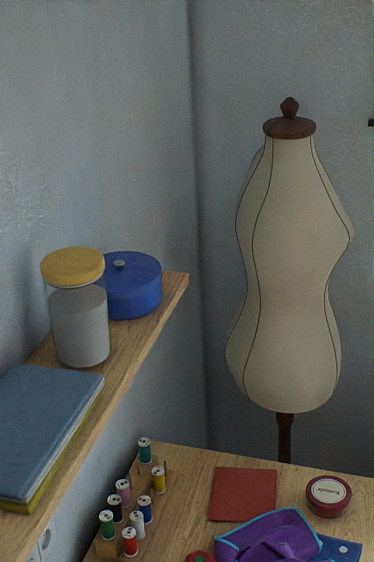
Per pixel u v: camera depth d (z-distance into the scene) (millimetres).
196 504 1800
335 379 1987
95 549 1708
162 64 1867
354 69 1958
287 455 2236
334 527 1723
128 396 1896
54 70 1365
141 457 1842
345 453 2551
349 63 1954
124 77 1660
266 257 1798
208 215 2277
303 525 1725
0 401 1221
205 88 2095
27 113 1294
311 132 1749
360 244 2181
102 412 1253
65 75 1406
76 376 1258
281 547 1639
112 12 1567
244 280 2347
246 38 1999
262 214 1762
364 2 1876
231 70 2050
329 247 1781
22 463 1102
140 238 1856
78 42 1440
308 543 1686
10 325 1317
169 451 1950
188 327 2316
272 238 1762
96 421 1236
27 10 1258
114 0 1569
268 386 1933
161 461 1922
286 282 1820
